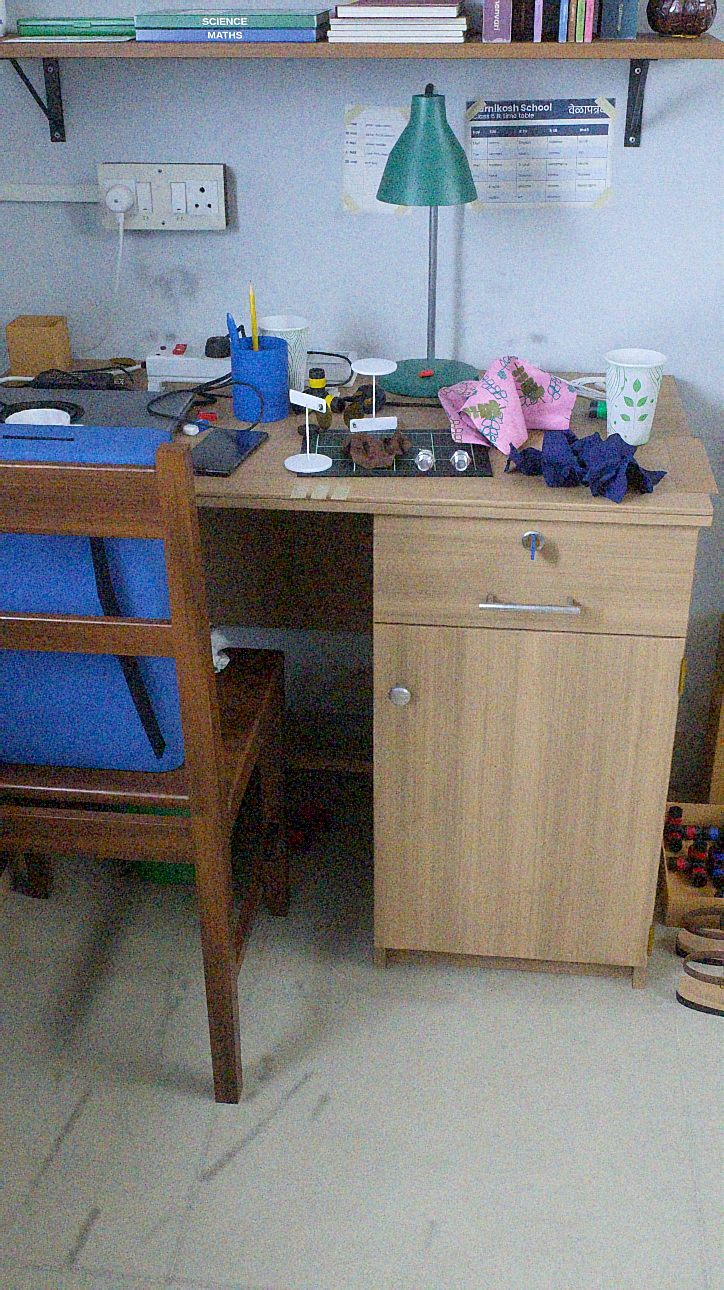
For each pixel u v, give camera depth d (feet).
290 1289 4.928
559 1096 5.743
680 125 6.209
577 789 5.790
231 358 5.992
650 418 5.678
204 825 5.049
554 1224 5.170
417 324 6.782
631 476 5.282
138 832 5.139
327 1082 5.823
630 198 6.382
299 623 7.332
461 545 5.334
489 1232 5.140
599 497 5.206
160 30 5.673
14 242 6.841
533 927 6.159
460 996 6.292
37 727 5.247
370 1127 5.600
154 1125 5.618
